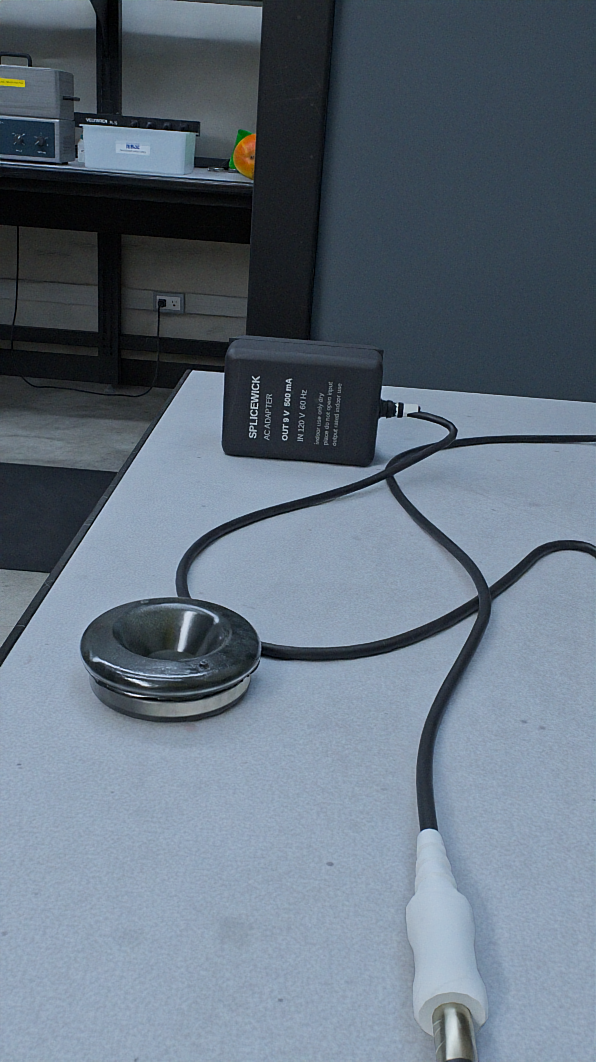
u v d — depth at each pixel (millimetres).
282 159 564
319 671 224
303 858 165
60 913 150
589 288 599
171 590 257
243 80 3133
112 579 261
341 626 245
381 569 279
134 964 142
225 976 141
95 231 3124
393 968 145
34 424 3000
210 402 437
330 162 578
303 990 140
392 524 313
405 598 263
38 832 167
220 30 3081
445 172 578
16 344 3493
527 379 622
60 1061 126
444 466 374
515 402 478
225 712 205
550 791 188
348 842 170
